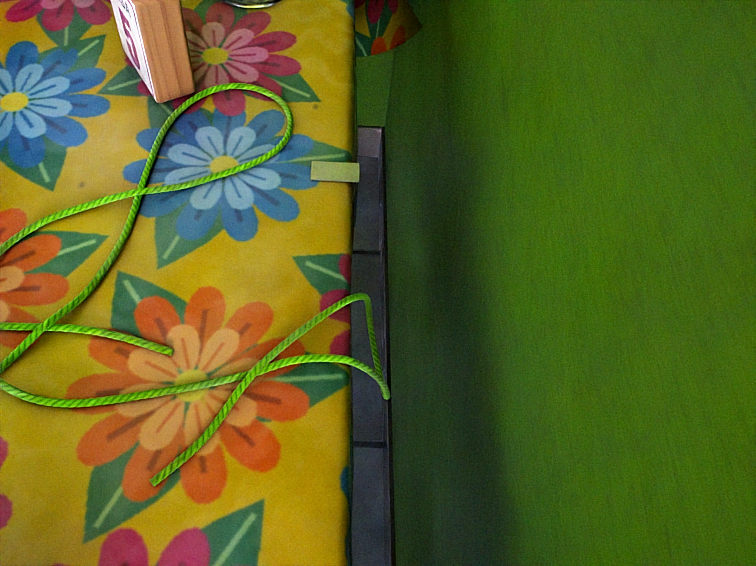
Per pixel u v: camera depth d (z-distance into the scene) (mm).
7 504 359
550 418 355
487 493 479
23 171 481
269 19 591
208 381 399
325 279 450
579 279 322
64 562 346
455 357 606
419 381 819
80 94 526
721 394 206
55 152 492
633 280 267
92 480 369
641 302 260
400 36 847
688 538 221
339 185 495
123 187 480
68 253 446
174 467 371
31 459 373
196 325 424
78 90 528
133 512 361
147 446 381
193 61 555
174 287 438
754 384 191
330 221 476
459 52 648
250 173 495
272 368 405
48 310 423
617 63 291
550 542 349
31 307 423
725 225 208
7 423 382
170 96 523
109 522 358
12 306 423
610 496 281
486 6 543
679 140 237
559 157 357
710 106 219
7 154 488
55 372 401
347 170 502
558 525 339
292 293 442
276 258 456
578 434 317
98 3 586
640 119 267
